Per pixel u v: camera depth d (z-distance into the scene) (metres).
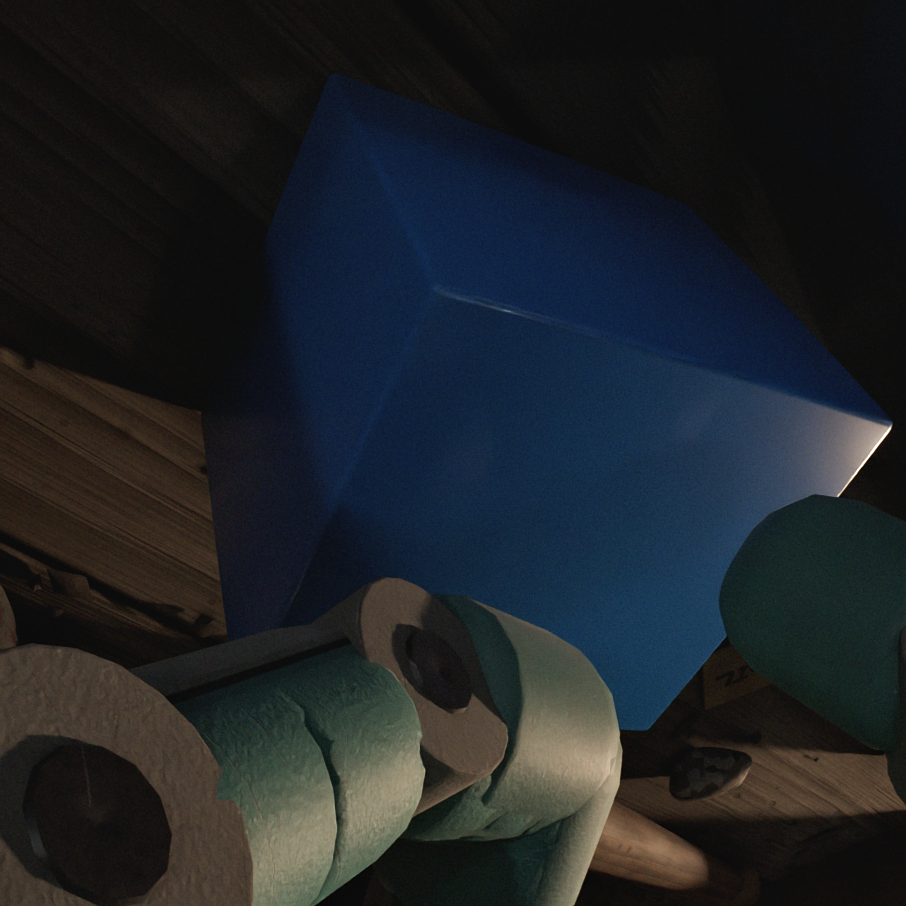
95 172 0.162
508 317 0.114
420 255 0.114
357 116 0.147
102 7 0.145
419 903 0.102
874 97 0.136
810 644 0.107
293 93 0.164
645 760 0.344
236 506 0.163
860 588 0.104
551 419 0.125
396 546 0.133
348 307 0.132
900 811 0.457
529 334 0.116
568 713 0.097
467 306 0.111
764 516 0.150
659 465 0.136
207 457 0.187
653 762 0.347
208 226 0.175
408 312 0.113
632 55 0.176
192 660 0.067
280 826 0.060
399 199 0.125
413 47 0.164
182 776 0.055
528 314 0.114
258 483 0.154
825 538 0.110
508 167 0.160
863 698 0.102
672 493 0.141
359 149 0.140
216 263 0.180
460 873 0.100
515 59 0.171
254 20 0.154
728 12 0.170
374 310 0.123
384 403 0.117
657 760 0.346
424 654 0.085
